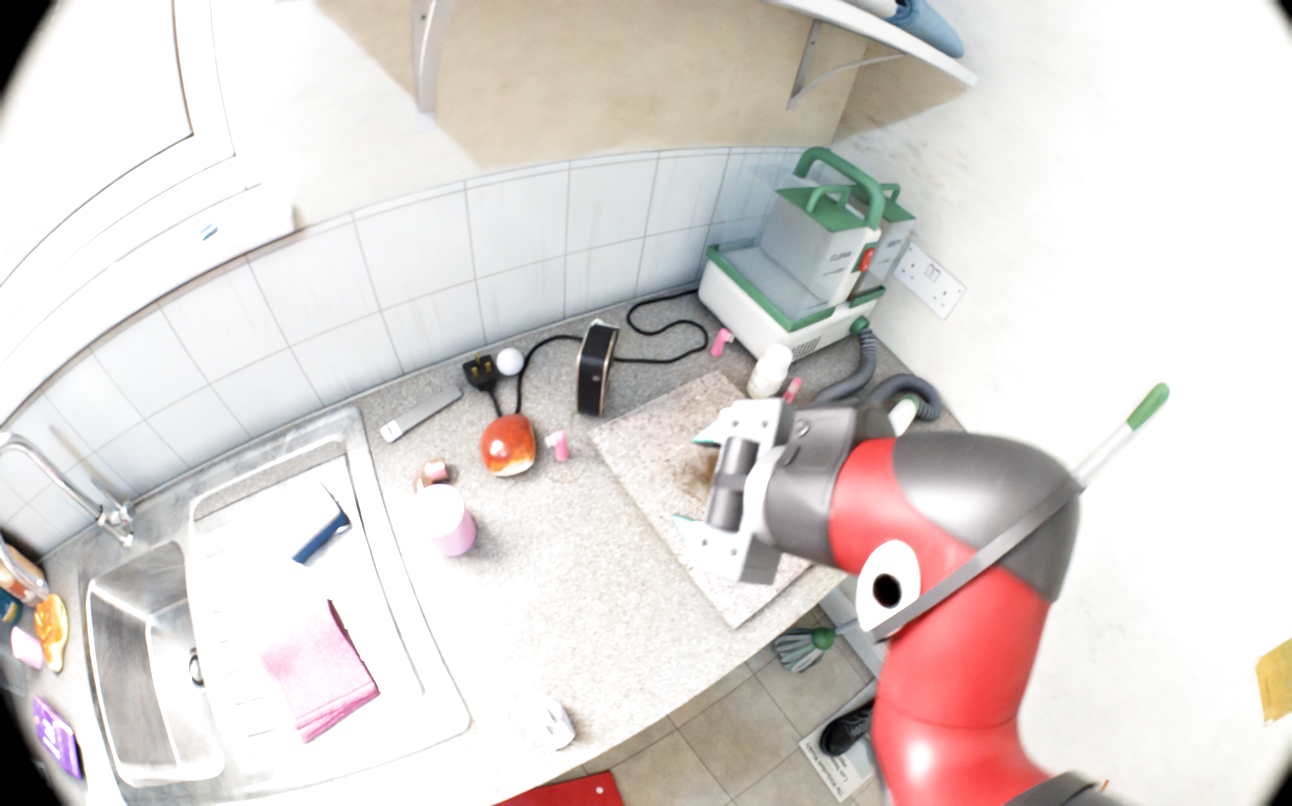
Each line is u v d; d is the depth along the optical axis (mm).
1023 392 669
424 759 340
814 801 978
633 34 458
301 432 549
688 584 538
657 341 796
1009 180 554
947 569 162
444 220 516
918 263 770
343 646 388
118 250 257
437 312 616
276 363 481
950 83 556
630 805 934
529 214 590
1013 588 140
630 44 468
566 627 479
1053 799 69
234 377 440
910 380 816
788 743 1108
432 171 461
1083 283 506
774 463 282
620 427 658
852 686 1246
